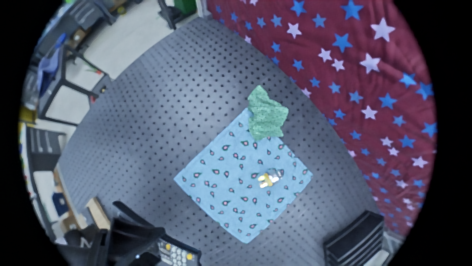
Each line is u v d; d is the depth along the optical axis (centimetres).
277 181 28.0
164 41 39.8
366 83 16.8
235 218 30.1
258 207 30.6
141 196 31.1
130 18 160.2
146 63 38.3
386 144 18.3
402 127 13.0
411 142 11.7
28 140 55.3
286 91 35.8
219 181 31.9
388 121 15.8
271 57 36.2
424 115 7.8
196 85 36.3
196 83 36.4
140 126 34.5
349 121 26.4
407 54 7.0
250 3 24.9
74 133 34.6
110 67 140.4
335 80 23.3
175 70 37.4
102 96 36.7
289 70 34.2
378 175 23.9
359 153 28.3
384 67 11.7
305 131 33.8
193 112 35.0
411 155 12.3
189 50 38.6
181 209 30.7
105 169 32.3
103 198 30.6
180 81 36.6
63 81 45.1
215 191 31.4
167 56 38.4
